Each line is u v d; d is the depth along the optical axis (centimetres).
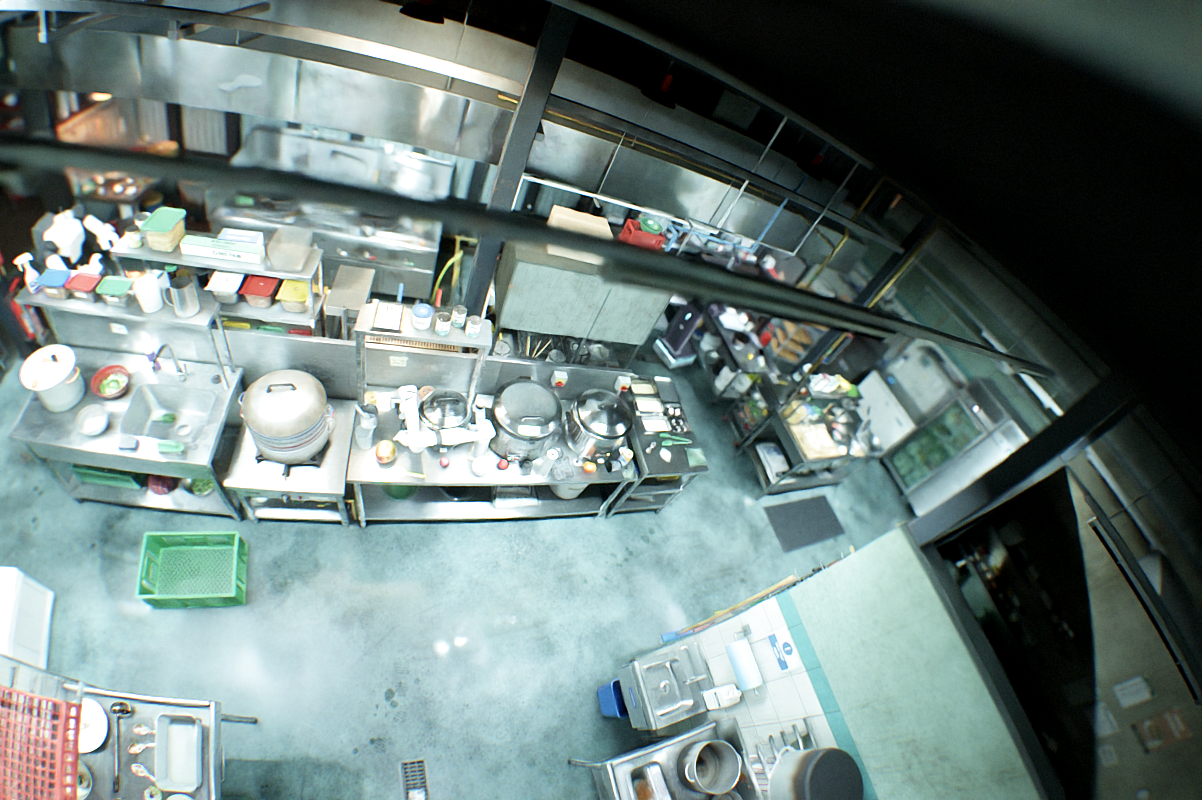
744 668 170.1
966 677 101.9
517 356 312.9
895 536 135.9
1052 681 243.8
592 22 208.7
